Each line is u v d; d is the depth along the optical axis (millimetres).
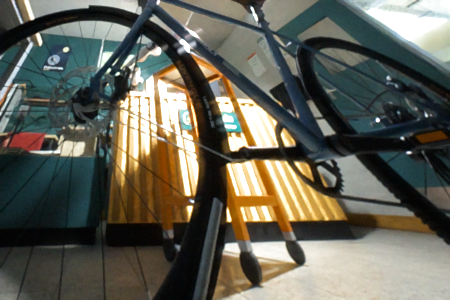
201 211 308
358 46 771
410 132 444
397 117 578
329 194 397
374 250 979
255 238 1158
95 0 3643
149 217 1145
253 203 787
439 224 346
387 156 1608
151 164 1351
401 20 4043
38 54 3912
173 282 250
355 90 1896
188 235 287
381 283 600
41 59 3833
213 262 263
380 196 1745
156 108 1297
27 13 865
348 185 1976
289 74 578
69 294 528
